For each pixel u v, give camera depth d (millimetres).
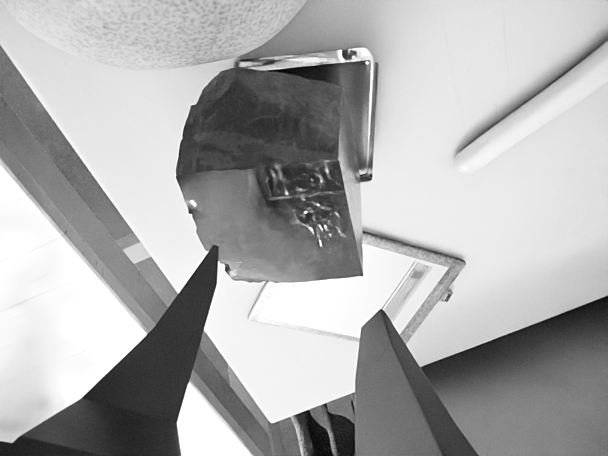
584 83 222
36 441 68
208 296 126
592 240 293
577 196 273
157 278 1223
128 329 368
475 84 226
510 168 255
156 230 240
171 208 235
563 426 299
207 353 1391
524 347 341
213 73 204
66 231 321
